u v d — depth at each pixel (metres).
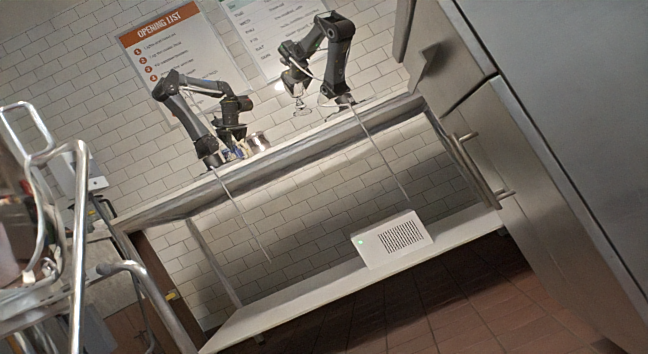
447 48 0.936
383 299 2.964
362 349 2.254
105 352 1.319
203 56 3.501
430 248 2.364
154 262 3.519
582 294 1.078
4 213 1.237
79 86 3.582
